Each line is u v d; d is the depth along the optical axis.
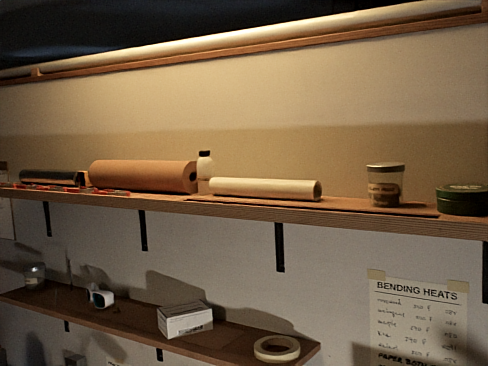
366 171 1.182
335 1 2.650
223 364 1.245
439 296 1.125
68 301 1.705
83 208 1.788
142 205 1.289
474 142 1.043
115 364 1.804
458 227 0.863
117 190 1.428
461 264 1.090
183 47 1.456
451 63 1.047
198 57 1.405
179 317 1.378
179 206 1.218
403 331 1.183
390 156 1.145
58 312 1.616
